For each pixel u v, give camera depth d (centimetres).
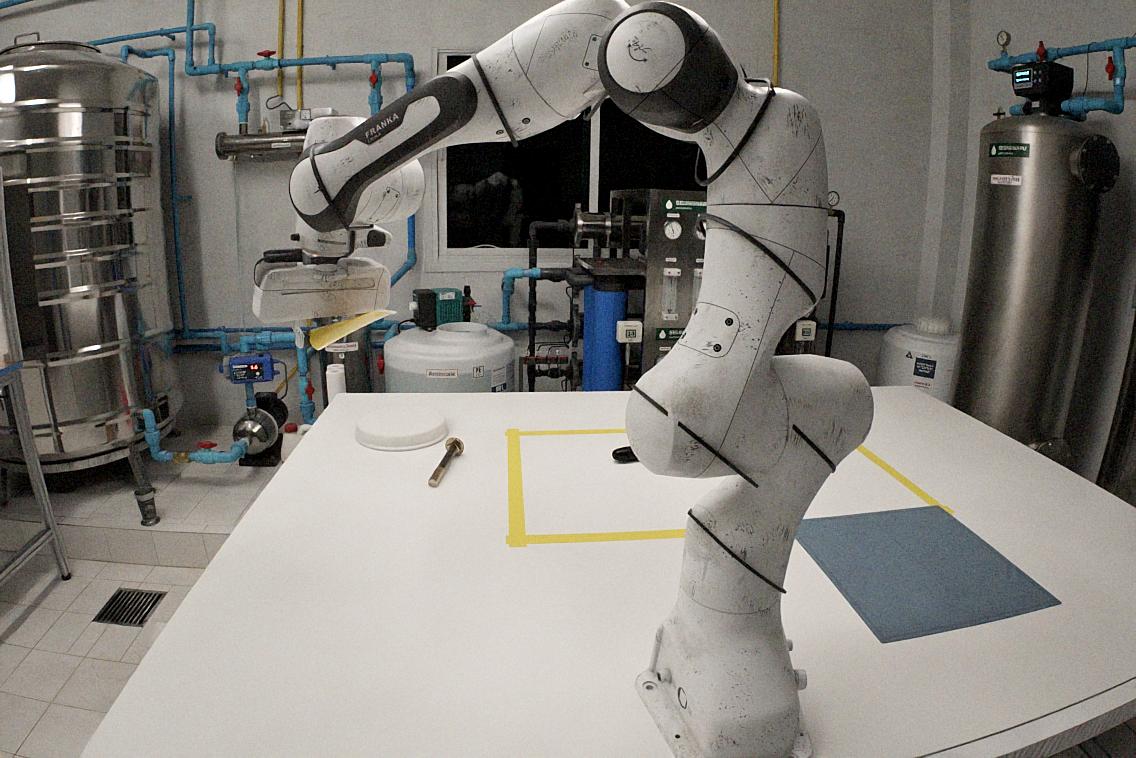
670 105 46.9
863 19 269.8
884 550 90.9
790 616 76.6
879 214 297.8
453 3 252.9
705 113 47.6
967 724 54.3
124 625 162.6
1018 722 52.8
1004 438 135.9
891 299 311.0
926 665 64.6
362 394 166.4
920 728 55.1
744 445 51.4
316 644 70.2
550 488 114.6
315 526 98.0
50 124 165.7
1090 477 206.6
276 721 57.3
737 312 50.6
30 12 226.1
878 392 173.7
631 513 105.4
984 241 193.5
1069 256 170.0
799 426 52.3
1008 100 243.5
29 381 179.7
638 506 107.9
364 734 57.0
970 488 110.5
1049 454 180.6
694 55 44.5
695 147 285.6
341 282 83.7
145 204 208.6
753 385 50.5
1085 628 65.6
